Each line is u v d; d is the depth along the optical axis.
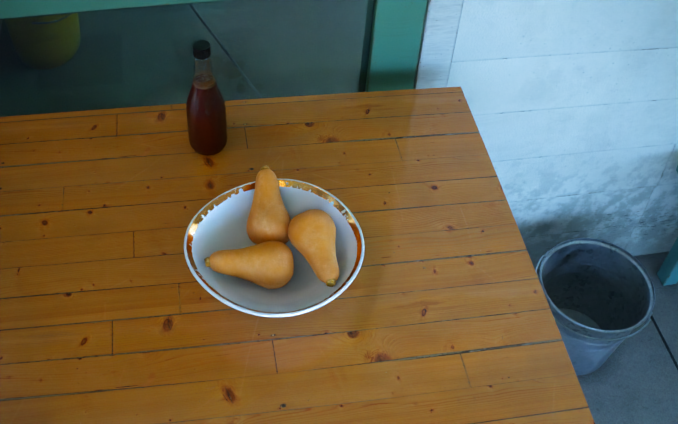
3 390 1.043
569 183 1.997
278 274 1.128
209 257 1.133
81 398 1.044
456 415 1.061
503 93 1.721
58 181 1.297
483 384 1.094
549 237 2.162
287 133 1.402
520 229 2.100
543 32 1.614
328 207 1.215
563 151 1.898
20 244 1.206
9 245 1.204
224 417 1.040
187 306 1.151
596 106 1.814
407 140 1.408
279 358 1.104
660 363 2.067
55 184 1.292
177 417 1.035
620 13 1.616
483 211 1.307
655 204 2.141
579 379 2.023
